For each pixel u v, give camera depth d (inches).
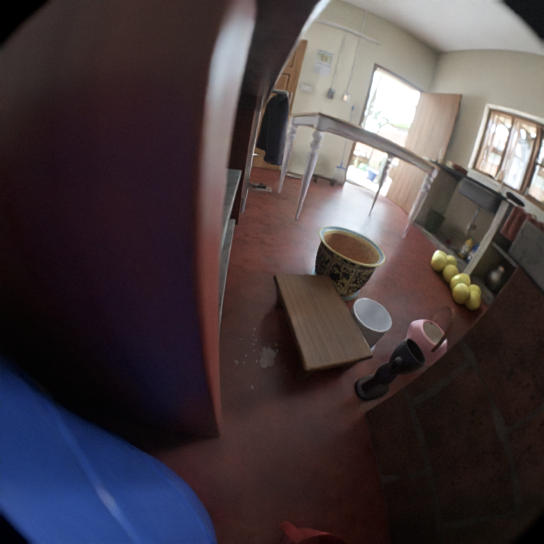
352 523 9.98
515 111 27.09
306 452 16.34
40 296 3.80
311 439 17.50
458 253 70.71
